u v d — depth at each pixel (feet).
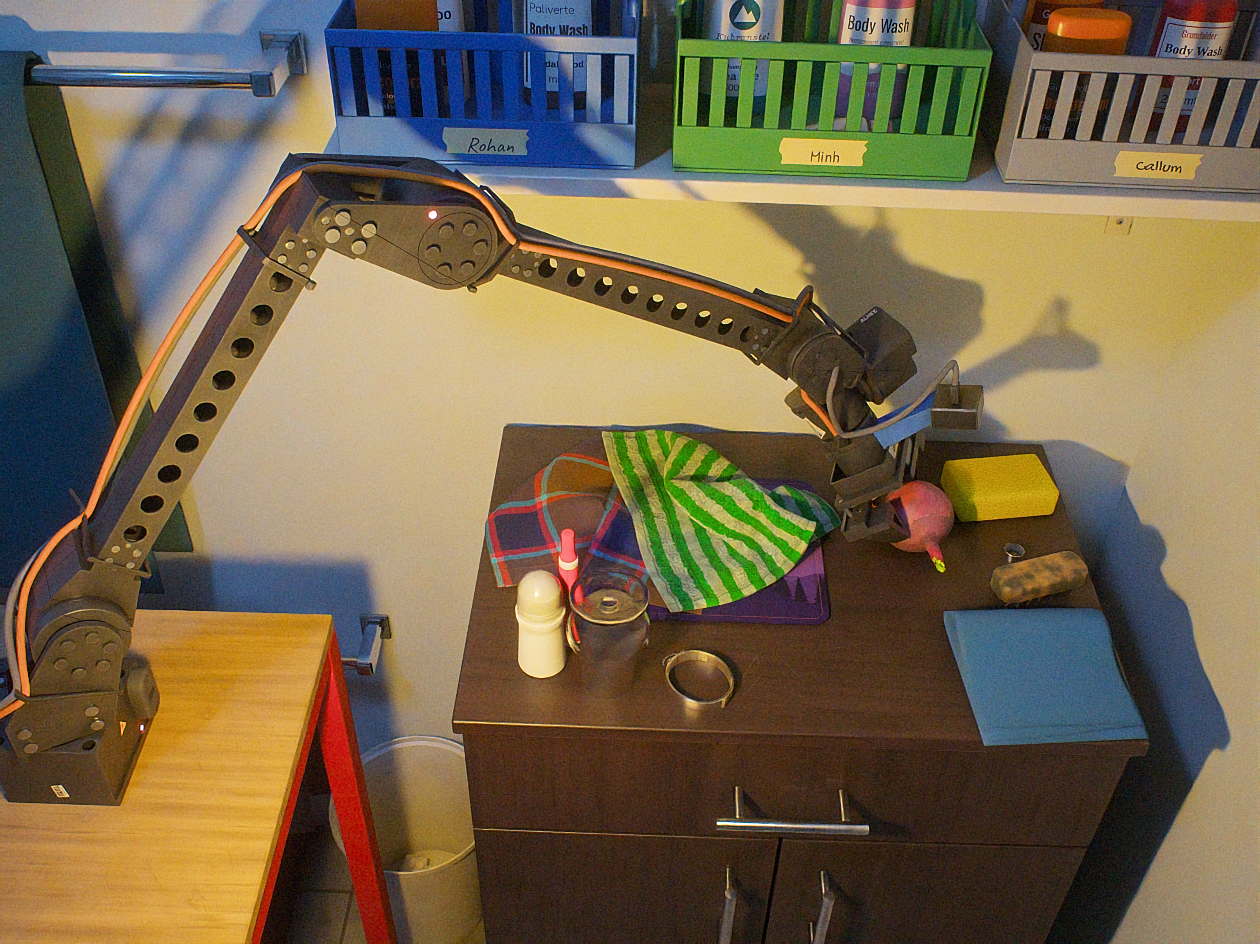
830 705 3.568
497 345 4.387
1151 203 3.241
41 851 3.016
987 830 3.826
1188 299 4.183
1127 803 4.568
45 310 3.938
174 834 3.065
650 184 3.251
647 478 4.287
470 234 2.711
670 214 4.038
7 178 3.640
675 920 4.209
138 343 4.423
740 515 4.013
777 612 3.839
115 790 3.108
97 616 2.865
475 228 2.709
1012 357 4.356
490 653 3.695
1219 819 3.835
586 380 4.474
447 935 5.631
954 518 4.208
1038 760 3.596
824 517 4.094
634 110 3.173
